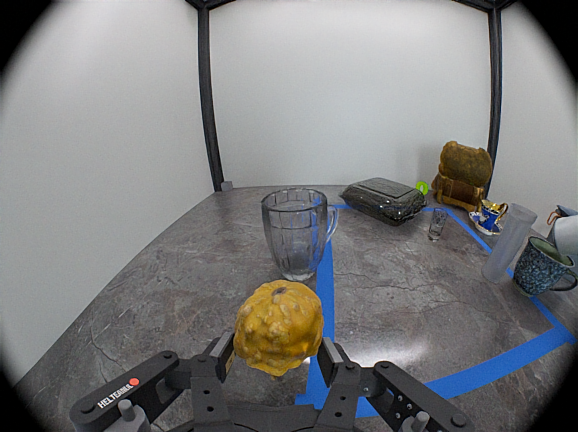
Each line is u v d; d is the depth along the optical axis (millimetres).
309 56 449
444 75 337
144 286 257
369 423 75
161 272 296
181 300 237
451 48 256
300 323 86
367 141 577
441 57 298
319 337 99
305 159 659
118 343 138
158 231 440
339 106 534
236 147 679
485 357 75
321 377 133
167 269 305
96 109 176
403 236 338
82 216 194
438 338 131
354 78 465
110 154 250
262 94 555
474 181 331
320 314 97
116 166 275
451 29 205
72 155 152
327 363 80
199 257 340
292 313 89
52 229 124
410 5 211
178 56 356
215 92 566
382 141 562
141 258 339
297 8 329
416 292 207
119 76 196
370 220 415
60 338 94
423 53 320
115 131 248
